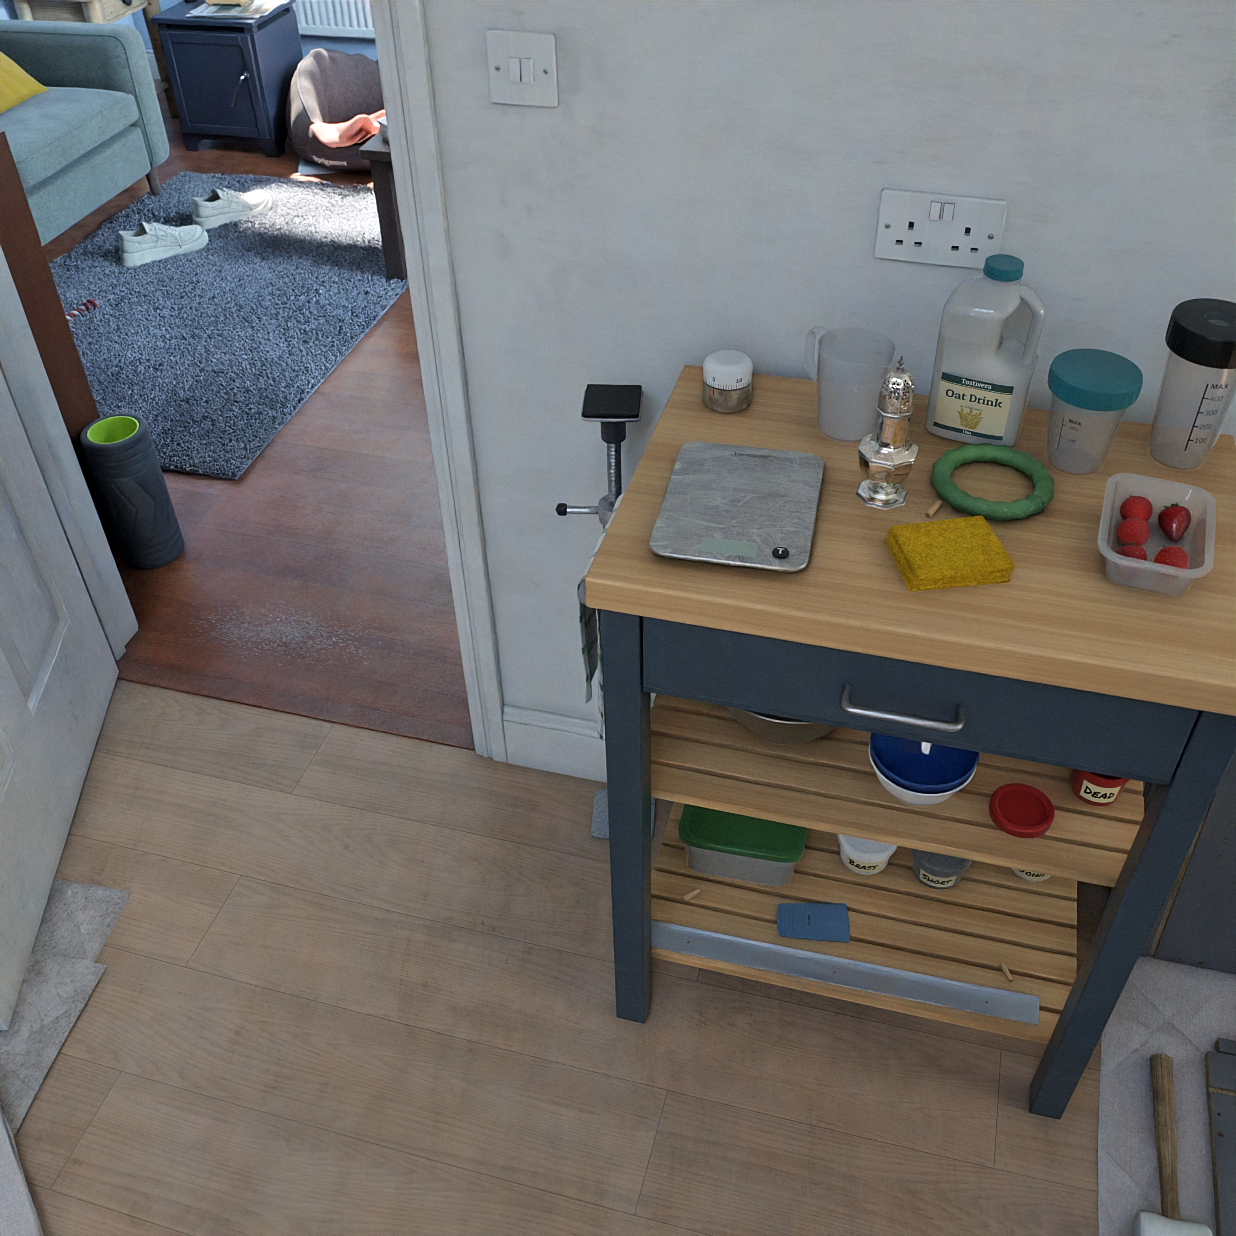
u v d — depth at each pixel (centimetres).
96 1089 180.2
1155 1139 171.5
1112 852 148.7
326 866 211.0
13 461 203.9
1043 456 144.5
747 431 149.5
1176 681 116.8
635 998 183.0
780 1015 188.1
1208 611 123.2
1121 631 121.1
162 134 417.1
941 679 125.8
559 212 155.5
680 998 190.7
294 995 192.0
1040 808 152.7
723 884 192.4
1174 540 130.7
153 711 240.0
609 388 163.4
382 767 228.0
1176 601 124.4
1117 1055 181.5
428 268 164.6
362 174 447.2
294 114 445.0
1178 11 122.2
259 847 214.3
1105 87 128.8
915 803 151.6
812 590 126.7
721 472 139.8
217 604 264.2
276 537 281.8
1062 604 124.4
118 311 365.2
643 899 166.1
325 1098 178.9
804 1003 189.6
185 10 442.2
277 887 207.8
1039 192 137.8
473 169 154.7
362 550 277.6
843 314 154.1
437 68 147.3
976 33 128.9
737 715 158.7
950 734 130.5
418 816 219.1
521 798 221.9
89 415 261.3
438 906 204.4
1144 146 131.6
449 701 240.8
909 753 158.4
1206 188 132.6
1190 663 117.5
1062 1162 169.6
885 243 145.8
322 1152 172.7
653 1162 171.0
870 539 133.0
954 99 133.8
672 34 137.4
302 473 301.3
